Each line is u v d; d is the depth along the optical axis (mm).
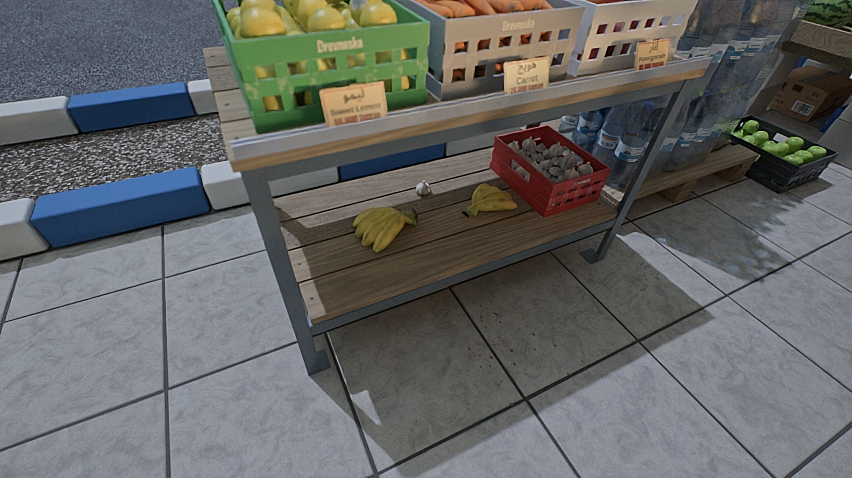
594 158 1223
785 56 1998
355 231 1096
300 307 846
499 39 758
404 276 1001
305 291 955
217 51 879
